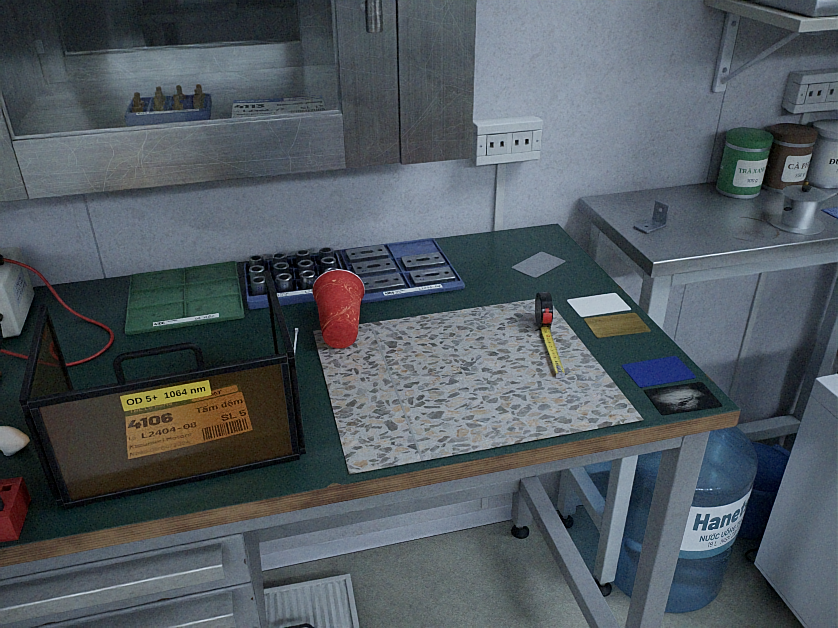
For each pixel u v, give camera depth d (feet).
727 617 5.333
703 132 4.734
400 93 3.452
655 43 4.346
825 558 4.809
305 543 5.705
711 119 4.700
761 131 4.605
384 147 3.564
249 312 3.873
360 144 3.527
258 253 4.391
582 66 4.305
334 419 3.138
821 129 4.664
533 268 4.248
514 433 3.044
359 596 5.507
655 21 4.277
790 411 6.355
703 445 3.334
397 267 4.258
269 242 4.373
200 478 2.830
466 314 3.827
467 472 2.954
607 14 4.185
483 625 5.293
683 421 3.121
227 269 4.253
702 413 3.152
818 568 4.887
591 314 3.825
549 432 3.047
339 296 3.592
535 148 4.350
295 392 2.766
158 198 4.079
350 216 4.419
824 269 5.608
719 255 4.039
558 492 6.137
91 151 3.241
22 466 2.912
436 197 4.496
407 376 3.379
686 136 4.717
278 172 3.497
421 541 5.941
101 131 3.221
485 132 4.221
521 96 4.305
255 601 3.172
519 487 5.659
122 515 2.692
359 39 3.283
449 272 4.147
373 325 3.745
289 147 3.450
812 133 4.565
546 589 5.547
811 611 5.013
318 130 3.443
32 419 2.523
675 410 3.166
